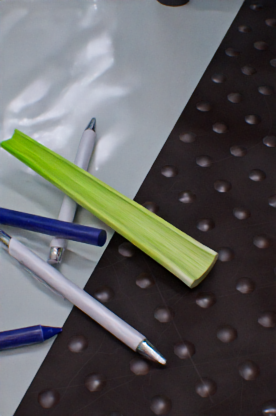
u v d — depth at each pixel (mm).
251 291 477
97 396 425
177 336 454
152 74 629
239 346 449
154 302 470
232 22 680
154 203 526
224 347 449
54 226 484
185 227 512
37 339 443
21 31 670
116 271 486
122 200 499
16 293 476
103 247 503
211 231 510
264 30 672
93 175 548
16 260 494
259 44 655
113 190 500
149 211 491
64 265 492
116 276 483
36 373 435
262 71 630
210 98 605
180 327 458
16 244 487
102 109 598
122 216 496
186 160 556
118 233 508
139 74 629
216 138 573
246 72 628
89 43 658
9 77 624
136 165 556
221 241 504
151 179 542
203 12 694
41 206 527
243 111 595
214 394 427
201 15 691
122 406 421
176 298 473
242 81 621
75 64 637
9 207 526
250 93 610
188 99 608
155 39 663
